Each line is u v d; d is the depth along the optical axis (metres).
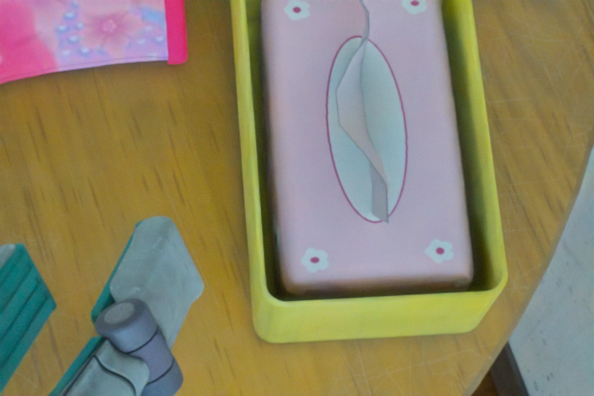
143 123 0.867
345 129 0.758
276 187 0.796
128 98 0.872
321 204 0.788
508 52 0.902
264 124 0.824
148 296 0.412
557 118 0.889
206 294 0.835
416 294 0.793
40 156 0.855
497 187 0.871
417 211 0.791
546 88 0.895
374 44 0.823
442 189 0.796
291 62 0.815
